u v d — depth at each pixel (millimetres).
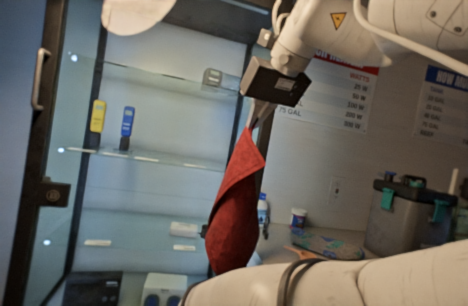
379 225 1044
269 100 529
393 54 271
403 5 206
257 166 549
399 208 970
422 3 191
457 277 118
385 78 1316
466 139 1474
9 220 970
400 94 1347
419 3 193
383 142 1348
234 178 554
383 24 231
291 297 136
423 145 1413
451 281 119
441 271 125
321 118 1241
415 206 926
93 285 829
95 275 839
